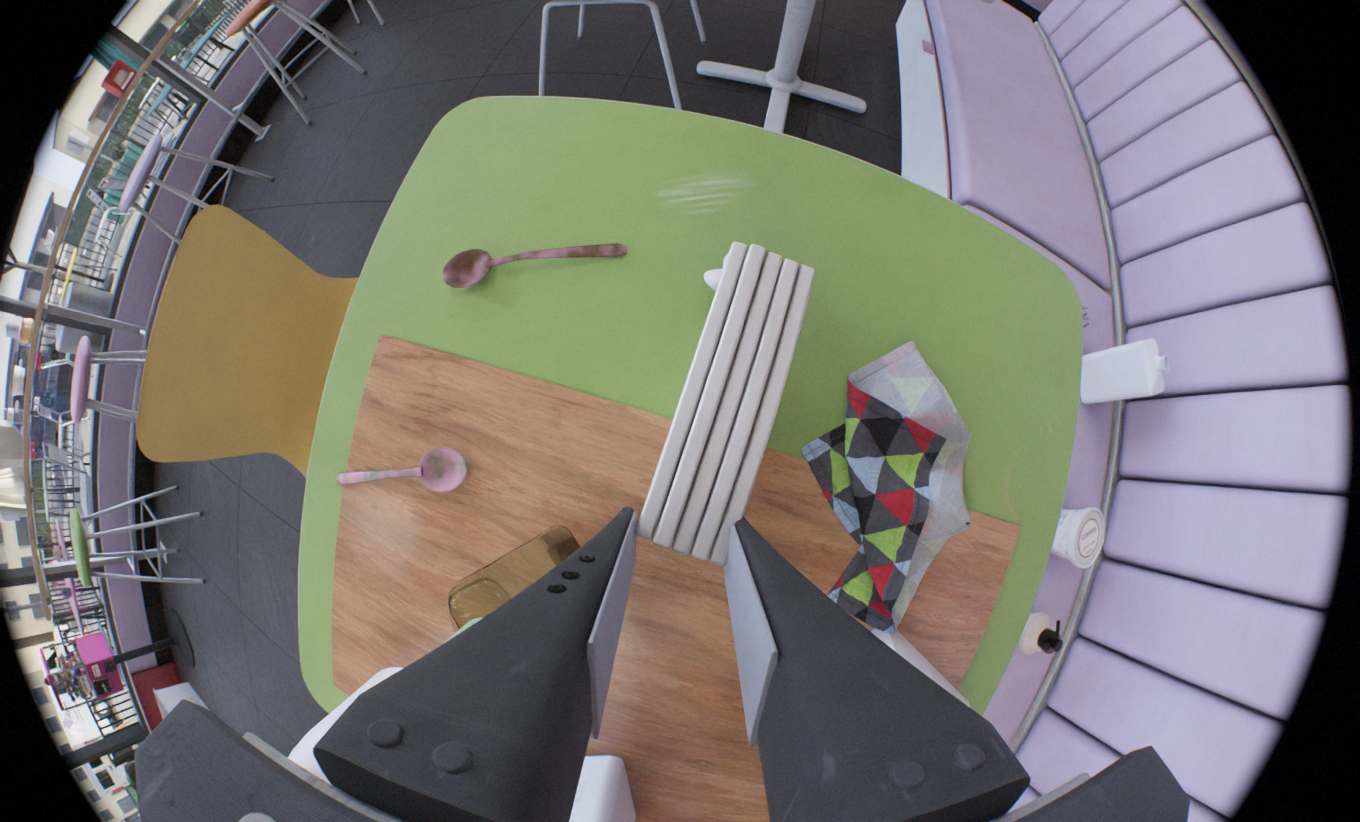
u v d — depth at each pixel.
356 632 0.290
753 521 0.277
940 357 0.277
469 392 0.292
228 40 1.589
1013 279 0.275
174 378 0.344
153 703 0.820
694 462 0.127
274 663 1.083
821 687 0.051
